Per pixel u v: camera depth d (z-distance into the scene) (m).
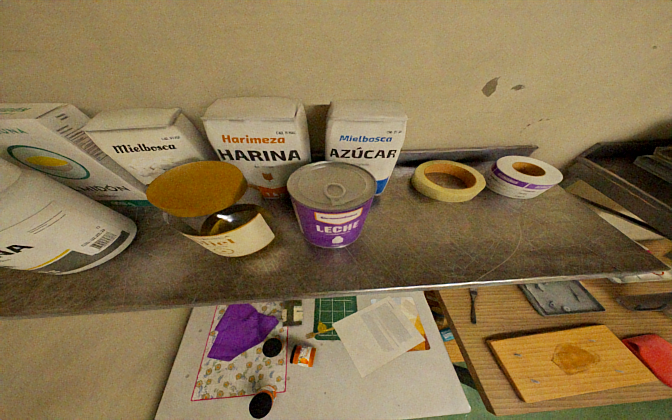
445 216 0.294
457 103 0.290
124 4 0.181
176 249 0.255
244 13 0.192
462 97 0.282
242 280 0.228
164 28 0.197
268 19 0.197
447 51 0.231
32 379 0.420
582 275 0.233
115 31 0.197
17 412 0.397
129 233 0.255
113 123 0.191
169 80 0.238
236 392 0.669
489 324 0.787
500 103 0.295
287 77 0.244
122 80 0.235
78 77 0.229
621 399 0.642
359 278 0.230
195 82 0.242
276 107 0.200
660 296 0.738
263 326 0.790
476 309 0.825
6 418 0.383
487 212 0.300
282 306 0.855
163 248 0.256
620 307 0.832
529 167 0.327
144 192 0.277
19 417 0.399
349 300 0.871
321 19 0.199
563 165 0.439
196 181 0.168
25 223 0.170
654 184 0.345
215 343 0.762
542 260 0.246
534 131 0.347
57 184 0.198
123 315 0.617
